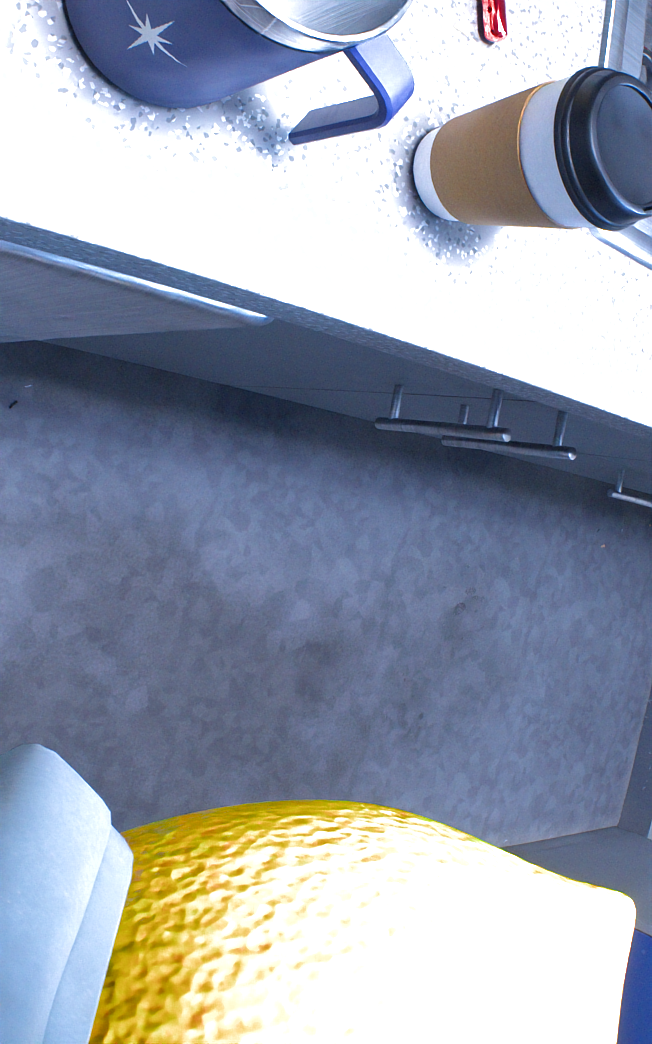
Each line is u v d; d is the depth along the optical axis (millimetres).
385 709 1723
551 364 495
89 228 333
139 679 1407
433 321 440
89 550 1331
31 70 310
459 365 472
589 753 2147
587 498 2002
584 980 73
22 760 61
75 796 60
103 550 1345
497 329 467
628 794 2271
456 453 1744
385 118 315
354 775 1700
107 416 1321
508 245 464
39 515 1279
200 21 269
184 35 280
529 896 77
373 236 412
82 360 1286
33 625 1293
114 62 312
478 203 393
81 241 335
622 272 524
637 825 2235
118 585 1366
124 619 1379
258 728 1554
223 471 1449
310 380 1024
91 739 1370
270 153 375
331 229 398
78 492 1310
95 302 474
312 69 381
